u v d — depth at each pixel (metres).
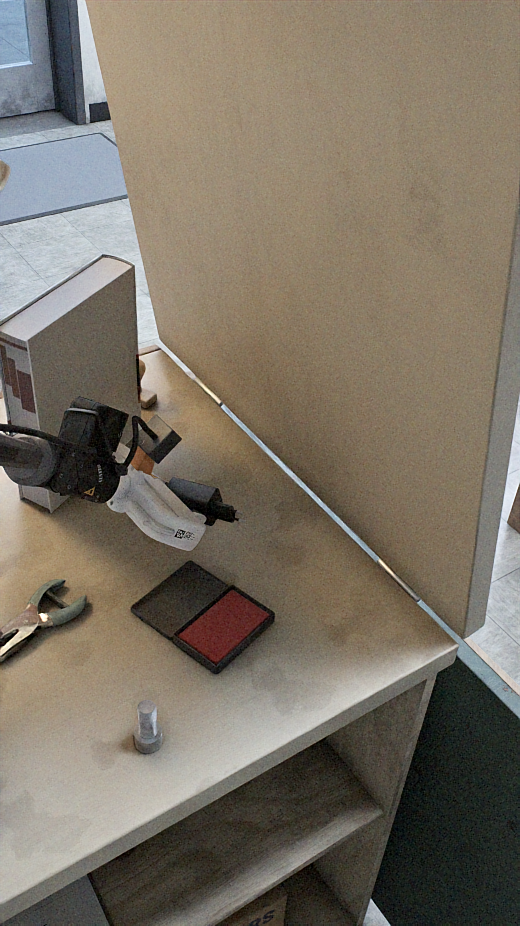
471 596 1.038
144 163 1.258
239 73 0.928
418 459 0.986
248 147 0.985
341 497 1.215
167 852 1.329
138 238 1.422
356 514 1.198
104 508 1.255
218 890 1.290
